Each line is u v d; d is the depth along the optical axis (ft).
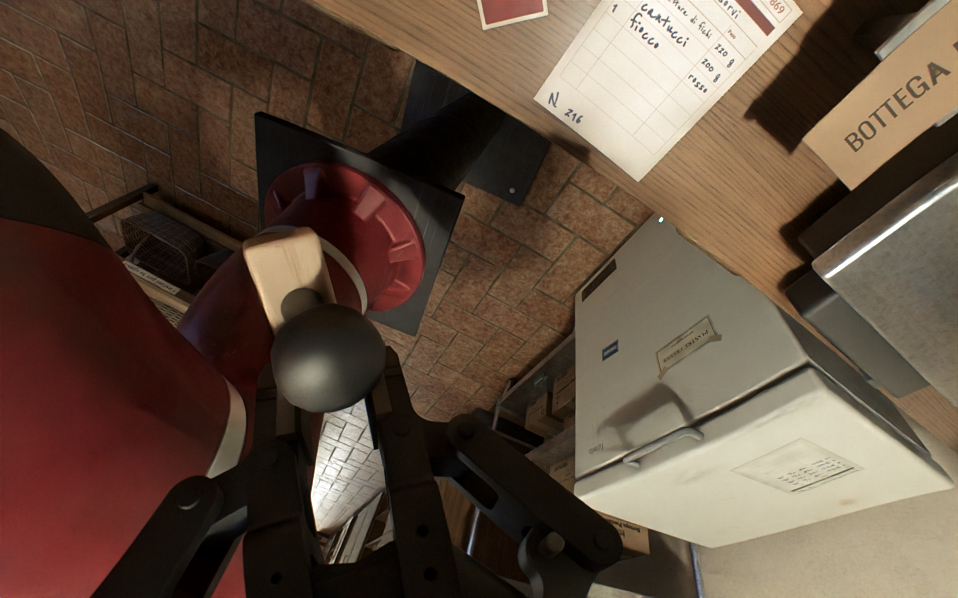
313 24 3.128
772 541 2.714
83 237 0.311
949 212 0.542
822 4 0.559
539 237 4.322
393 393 0.368
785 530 2.668
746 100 0.701
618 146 0.820
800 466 1.819
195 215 5.027
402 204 1.197
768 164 0.777
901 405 1.210
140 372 0.326
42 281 0.253
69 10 3.272
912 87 0.442
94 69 3.680
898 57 0.424
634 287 3.389
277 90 3.614
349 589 0.219
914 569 1.872
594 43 0.690
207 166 4.408
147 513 0.301
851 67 0.611
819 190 0.786
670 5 0.618
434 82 3.313
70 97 3.978
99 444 0.271
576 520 0.285
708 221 0.902
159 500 0.313
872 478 1.806
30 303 0.241
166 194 4.845
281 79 3.528
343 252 1.056
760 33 0.612
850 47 0.590
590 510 0.294
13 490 0.221
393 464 0.293
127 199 4.354
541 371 5.232
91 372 0.276
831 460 1.737
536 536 0.290
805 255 0.904
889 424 1.757
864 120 0.486
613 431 2.639
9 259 0.234
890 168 0.654
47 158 4.741
